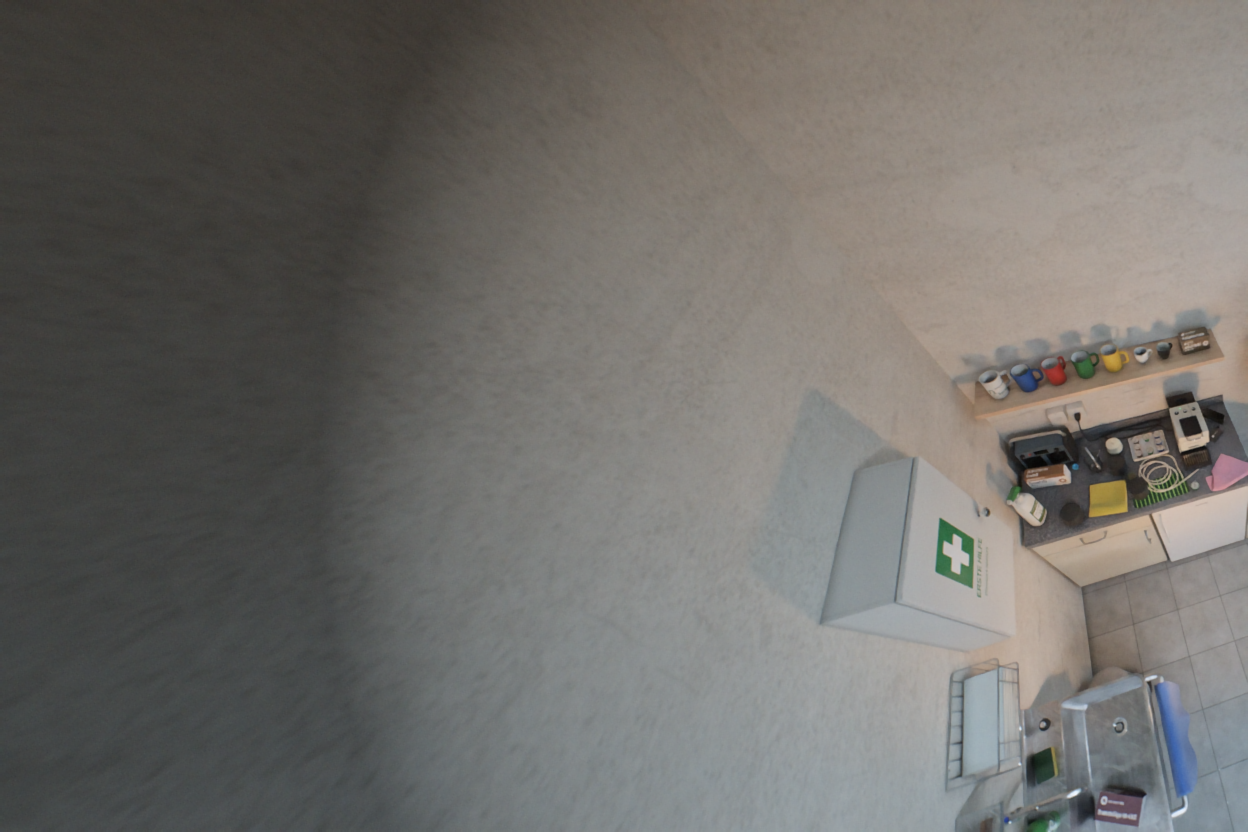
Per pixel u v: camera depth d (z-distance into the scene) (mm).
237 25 379
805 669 727
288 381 356
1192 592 2569
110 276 303
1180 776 1376
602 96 667
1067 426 2068
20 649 253
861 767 779
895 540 870
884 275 1255
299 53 407
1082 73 1018
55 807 251
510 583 441
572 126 615
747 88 879
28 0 303
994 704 1111
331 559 352
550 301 536
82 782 258
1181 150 1221
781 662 691
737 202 867
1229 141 1240
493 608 426
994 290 1394
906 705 930
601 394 560
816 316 999
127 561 285
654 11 771
